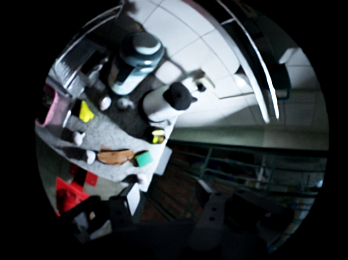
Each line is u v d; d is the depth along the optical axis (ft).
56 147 0.848
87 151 1.152
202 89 1.516
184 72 1.580
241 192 0.241
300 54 0.361
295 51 0.390
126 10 0.547
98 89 1.278
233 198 0.249
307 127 1.130
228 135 2.797
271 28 0.376
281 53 0.565
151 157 1.823
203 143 3.416
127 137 1.639
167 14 0.667
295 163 2.626
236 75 1.194
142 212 4.457
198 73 1.501
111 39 1.076
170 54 1.303
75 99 1.038
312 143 1.032
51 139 0.775
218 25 0.347
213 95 1.766
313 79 0.433
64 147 0.958
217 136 3.048
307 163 2.075
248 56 0.543
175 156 5.625
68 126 1.005
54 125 0.809
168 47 1.185
